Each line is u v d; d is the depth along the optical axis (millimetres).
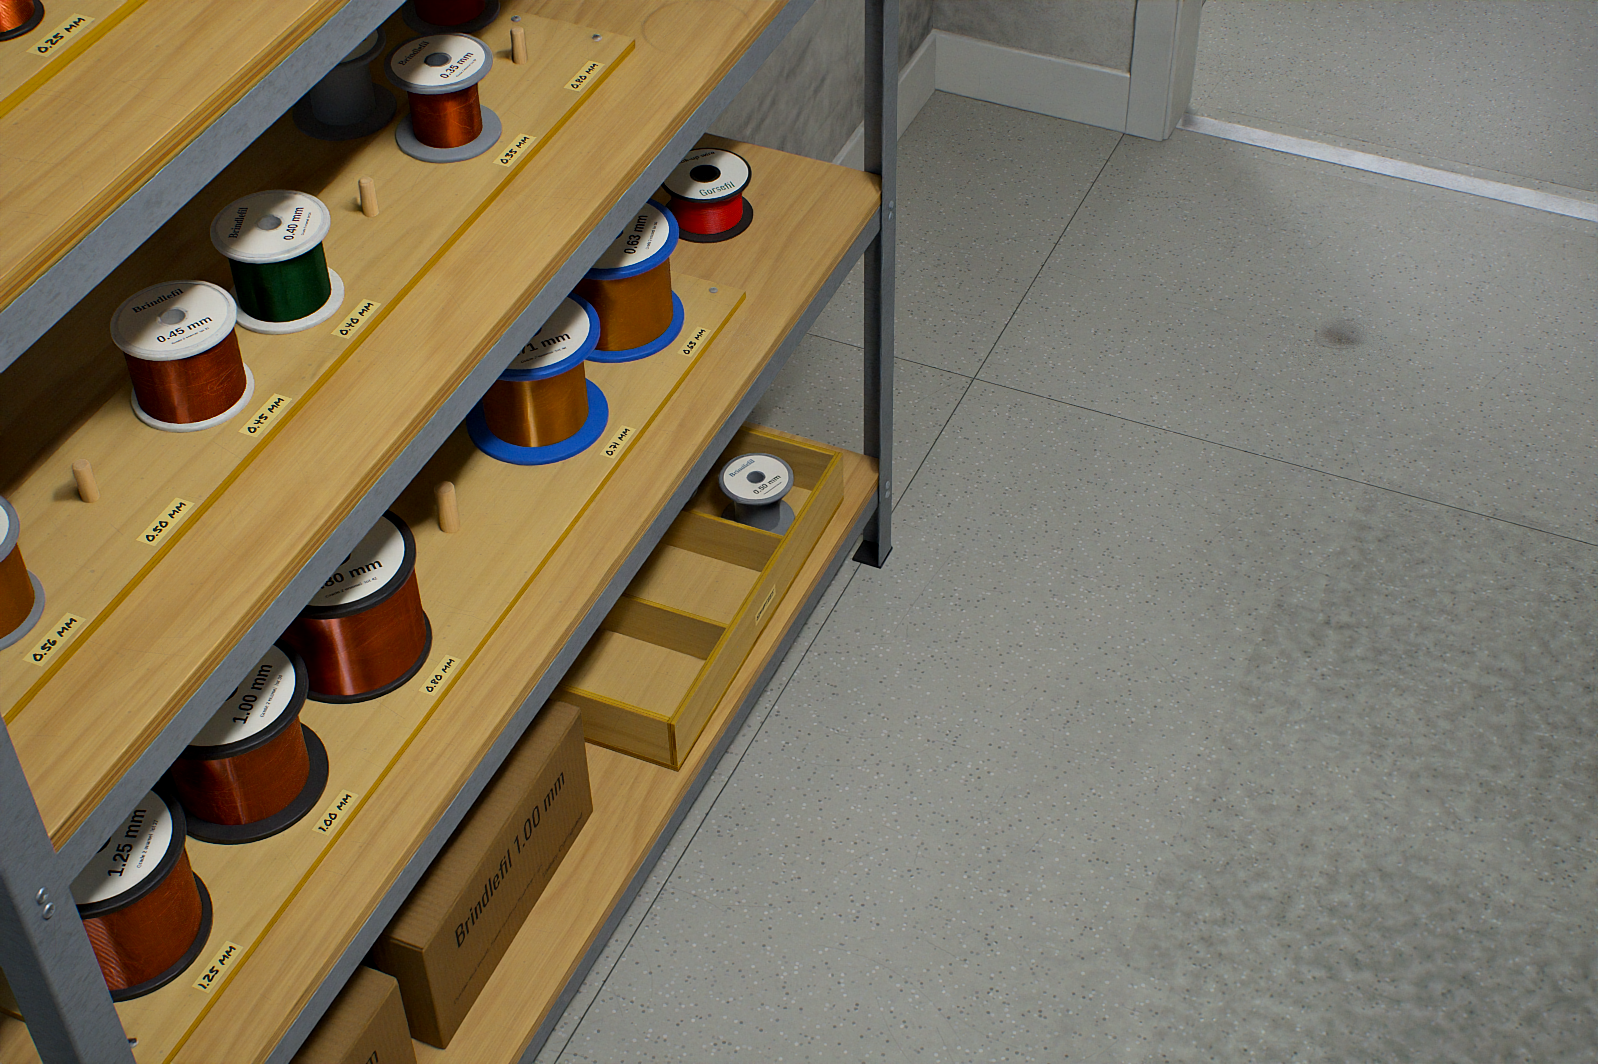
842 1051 2145
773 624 2356
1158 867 2294
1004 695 2466
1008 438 2769
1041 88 3245
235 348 1479
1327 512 2664
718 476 2510
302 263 1530
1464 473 2708
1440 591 2567
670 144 1757
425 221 1642
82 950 1304
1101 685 2474
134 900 1509
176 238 1648
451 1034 1992
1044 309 2950
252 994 1581
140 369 1454
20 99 1195
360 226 1639
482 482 1944
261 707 1627
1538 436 2753
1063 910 2258
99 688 1329
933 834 2330
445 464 1962
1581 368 2843
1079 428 2780
